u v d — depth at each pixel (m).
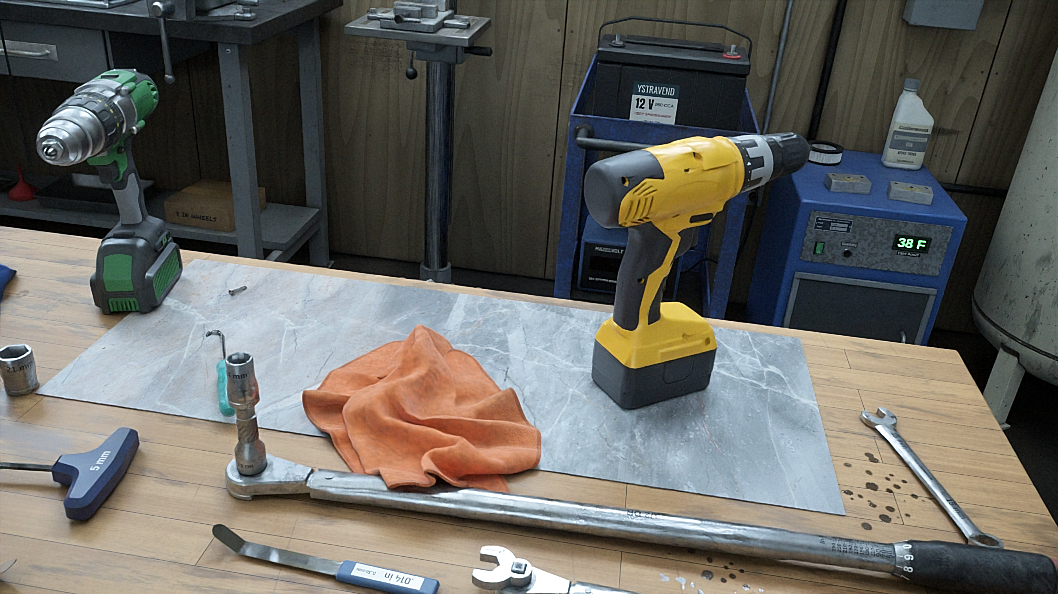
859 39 2.463
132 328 0.876
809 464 0.753
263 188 2.770
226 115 2.198
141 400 0.769
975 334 2.833
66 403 0.760
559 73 2.634
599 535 0.649
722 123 1.899
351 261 2.998
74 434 0.723
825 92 2.510
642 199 0.701
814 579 0.634
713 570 0.635
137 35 2.250
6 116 2.984
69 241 1.046
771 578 0.632
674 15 2.508
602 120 1.920
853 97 2.537
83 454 0.670
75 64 2.175
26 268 0.977
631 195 0.696
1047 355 2.172
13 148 3.037
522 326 0.934
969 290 2.750
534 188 2.814
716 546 0.636
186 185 3.001
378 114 2.779
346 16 2.652
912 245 2.122
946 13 2.311
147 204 2.765
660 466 0.736
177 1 1.931
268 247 2.591
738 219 1.974
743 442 0.775
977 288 2.417
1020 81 2.450
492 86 2.683
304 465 0.708
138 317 0.896
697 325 0.811
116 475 0.663
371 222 2.958
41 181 2.875
